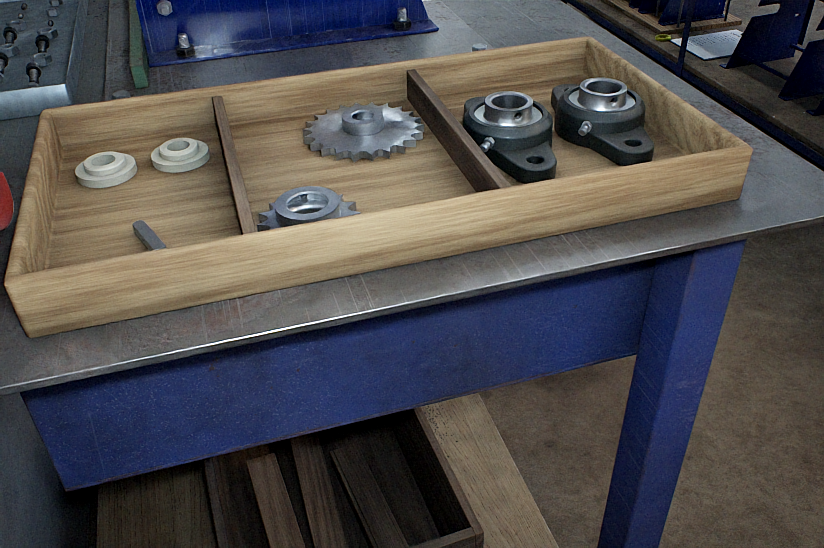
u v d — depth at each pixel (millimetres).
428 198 517
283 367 579
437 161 560
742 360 1658
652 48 2847
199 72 709
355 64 717
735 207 515
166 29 734
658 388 652
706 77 2575
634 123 564
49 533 1124
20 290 401
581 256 473
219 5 736
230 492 1148
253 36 762
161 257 415
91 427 557
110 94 672
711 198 513
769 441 1475
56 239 487
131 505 1147
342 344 583
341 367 597
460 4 881
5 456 1004
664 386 644
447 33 780
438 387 643
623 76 623
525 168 522
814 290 1849
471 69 652
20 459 1061
